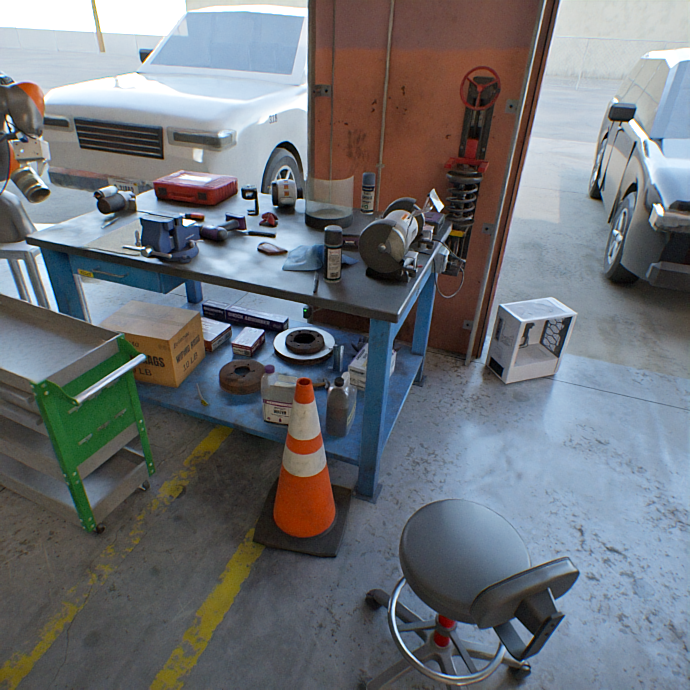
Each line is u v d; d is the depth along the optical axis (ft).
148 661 5.206
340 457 6.968
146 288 6.649
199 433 8.151
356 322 11.085
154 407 8.657
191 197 8.308
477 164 8.312
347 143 9.213
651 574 6.306
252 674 5.142
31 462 5.987
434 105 8.388
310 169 9.272
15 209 8.219
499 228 9.000
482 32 7.655
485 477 7.588
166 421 8.364
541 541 6.656
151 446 7.855
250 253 6.668
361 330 11.143
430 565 4.134
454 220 8.411
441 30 7.829
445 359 10.326
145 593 5.826
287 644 5.407
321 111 9.094
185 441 7.981
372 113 8.800
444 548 4.255
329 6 8.215
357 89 8.692
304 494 6.174
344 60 8.537
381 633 5.547
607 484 7.568
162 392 7.978
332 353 9.080
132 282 6.686
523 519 6.950
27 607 5.631
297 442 5.880
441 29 7.823
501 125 8.183
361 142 9.114
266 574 6.091
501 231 9.013
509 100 7.958
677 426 8.799
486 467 7.766
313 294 5.706
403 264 5.976
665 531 6.876
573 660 5.387
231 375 8.102
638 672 5.311
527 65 7.309
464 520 4.516
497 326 9.624
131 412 6.353
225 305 10.043
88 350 5.863
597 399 9.374
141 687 5.000
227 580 6.002
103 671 5.109
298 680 5.112
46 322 6.364
